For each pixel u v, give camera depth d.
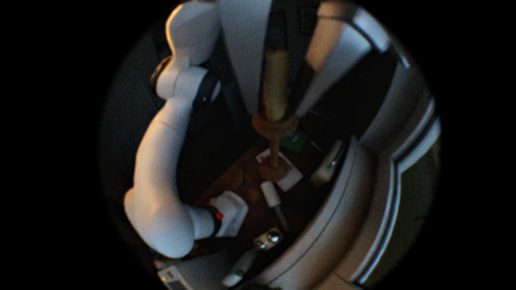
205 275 0.079
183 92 0.150
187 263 0.079
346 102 0.814
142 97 0.560
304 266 0.133
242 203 0.389
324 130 1.310
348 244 0.142
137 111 0.577
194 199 1.176
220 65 1.447
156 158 0.105
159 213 0.057
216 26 0.061
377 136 0.242
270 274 0.127
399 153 0.128
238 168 0.495
